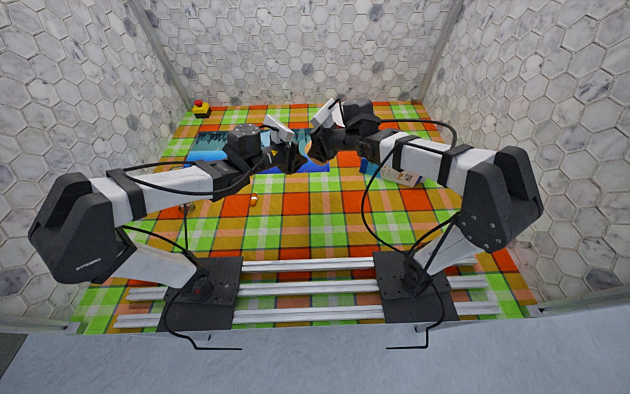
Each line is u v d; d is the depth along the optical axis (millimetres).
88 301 638
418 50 1037
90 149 682
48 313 562
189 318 577
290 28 951
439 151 328
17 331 482
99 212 272
